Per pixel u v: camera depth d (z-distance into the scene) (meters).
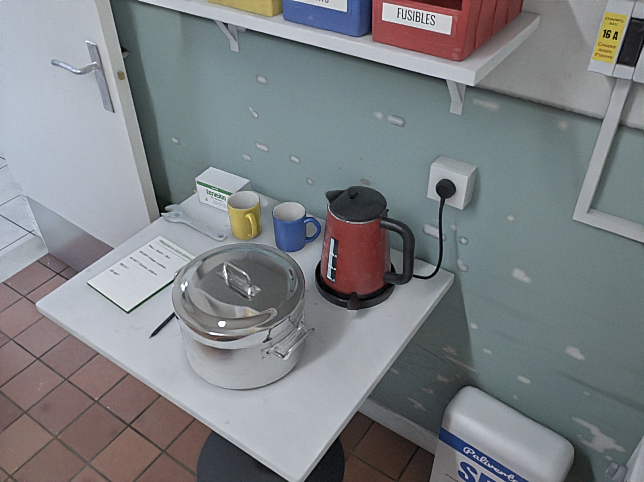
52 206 2.252
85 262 2.347
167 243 1.437
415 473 1.767
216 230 1.471
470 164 1.185
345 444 1.844
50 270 2.484
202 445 1.849
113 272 1.360
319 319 1.250
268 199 1.583
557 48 0.969
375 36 0.867
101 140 1.744
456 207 1.209
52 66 1.690
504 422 1.394
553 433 1.376
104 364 2.099
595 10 0.907
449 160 1.198
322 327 1.232
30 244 2.617
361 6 0.859
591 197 1.050
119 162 1.747
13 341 2.188
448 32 0.795
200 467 1.783
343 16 0.880
